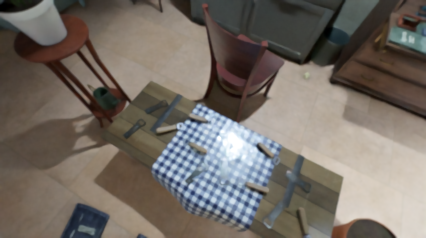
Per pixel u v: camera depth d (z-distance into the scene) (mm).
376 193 1463
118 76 1877
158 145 1052
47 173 1433
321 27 1625
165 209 1353
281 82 1925
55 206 1334
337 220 1365
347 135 1681
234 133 1101
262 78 1356
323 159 1570
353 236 1081
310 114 1766
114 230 1282
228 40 978
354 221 1096
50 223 1286
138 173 1459
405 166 1571
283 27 1795
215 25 969
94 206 1344
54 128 1600
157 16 2319
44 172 1436
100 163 1483
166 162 1008
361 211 1399
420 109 1690
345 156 1590
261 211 920
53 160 1479
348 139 1663
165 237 1276
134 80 1863
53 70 1009
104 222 1297
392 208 1417
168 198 1387
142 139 1064
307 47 1825
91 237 1255
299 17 1656
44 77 1836
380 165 1567
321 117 1755
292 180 989
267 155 1050
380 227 1109
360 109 1813
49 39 814
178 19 2310
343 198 1436
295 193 965
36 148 1516
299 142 1633
